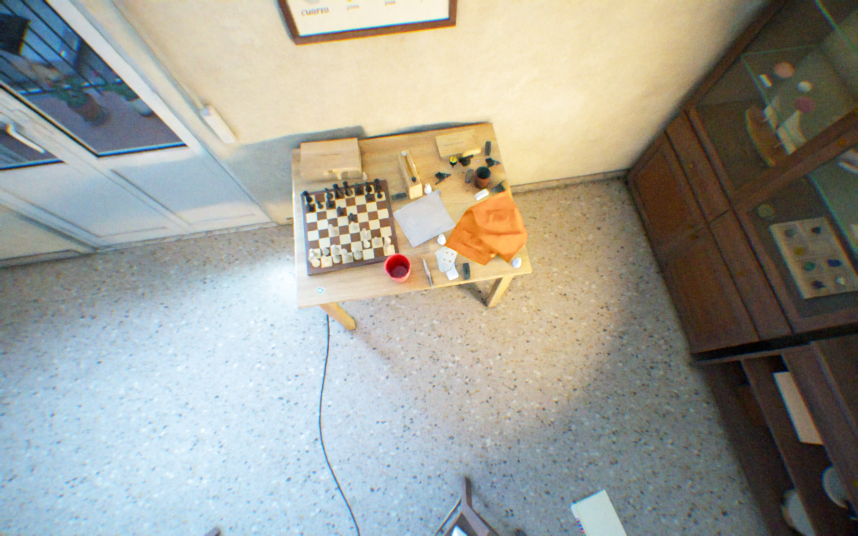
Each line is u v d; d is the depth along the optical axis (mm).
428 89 1627
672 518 1923
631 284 2353
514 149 2135
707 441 2045
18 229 2083
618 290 2340
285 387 2149
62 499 1961
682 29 1549
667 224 2203
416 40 1400
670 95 1920
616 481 1981
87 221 2191
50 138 1577
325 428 2074
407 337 2244
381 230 1641
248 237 2474
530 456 2023
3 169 1723
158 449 2041
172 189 2046
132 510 1943
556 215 2521
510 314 2290
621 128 2114
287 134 1741
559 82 1713
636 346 2222
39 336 2254
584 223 2500
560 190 2588
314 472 2000
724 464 2006
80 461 2022
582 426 2073
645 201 2373
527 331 2254
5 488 1979
